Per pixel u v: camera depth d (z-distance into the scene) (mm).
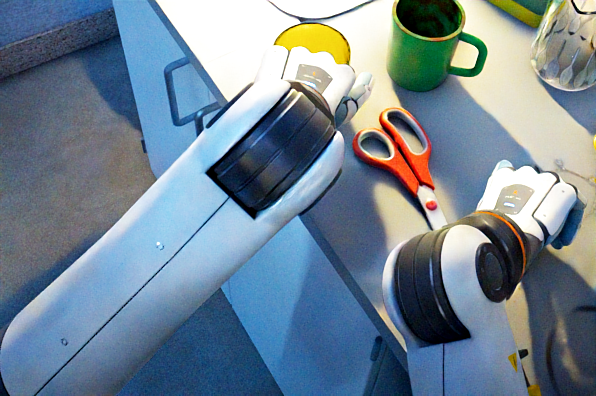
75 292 368
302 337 937
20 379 359
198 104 916
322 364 903
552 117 761
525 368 564
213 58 744
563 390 557
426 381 413
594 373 570
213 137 374
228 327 1385
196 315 1392
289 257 834
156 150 1339
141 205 381
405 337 432
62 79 1746
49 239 1454
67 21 1754
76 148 1615
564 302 610
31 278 1392
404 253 439
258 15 800
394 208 649
